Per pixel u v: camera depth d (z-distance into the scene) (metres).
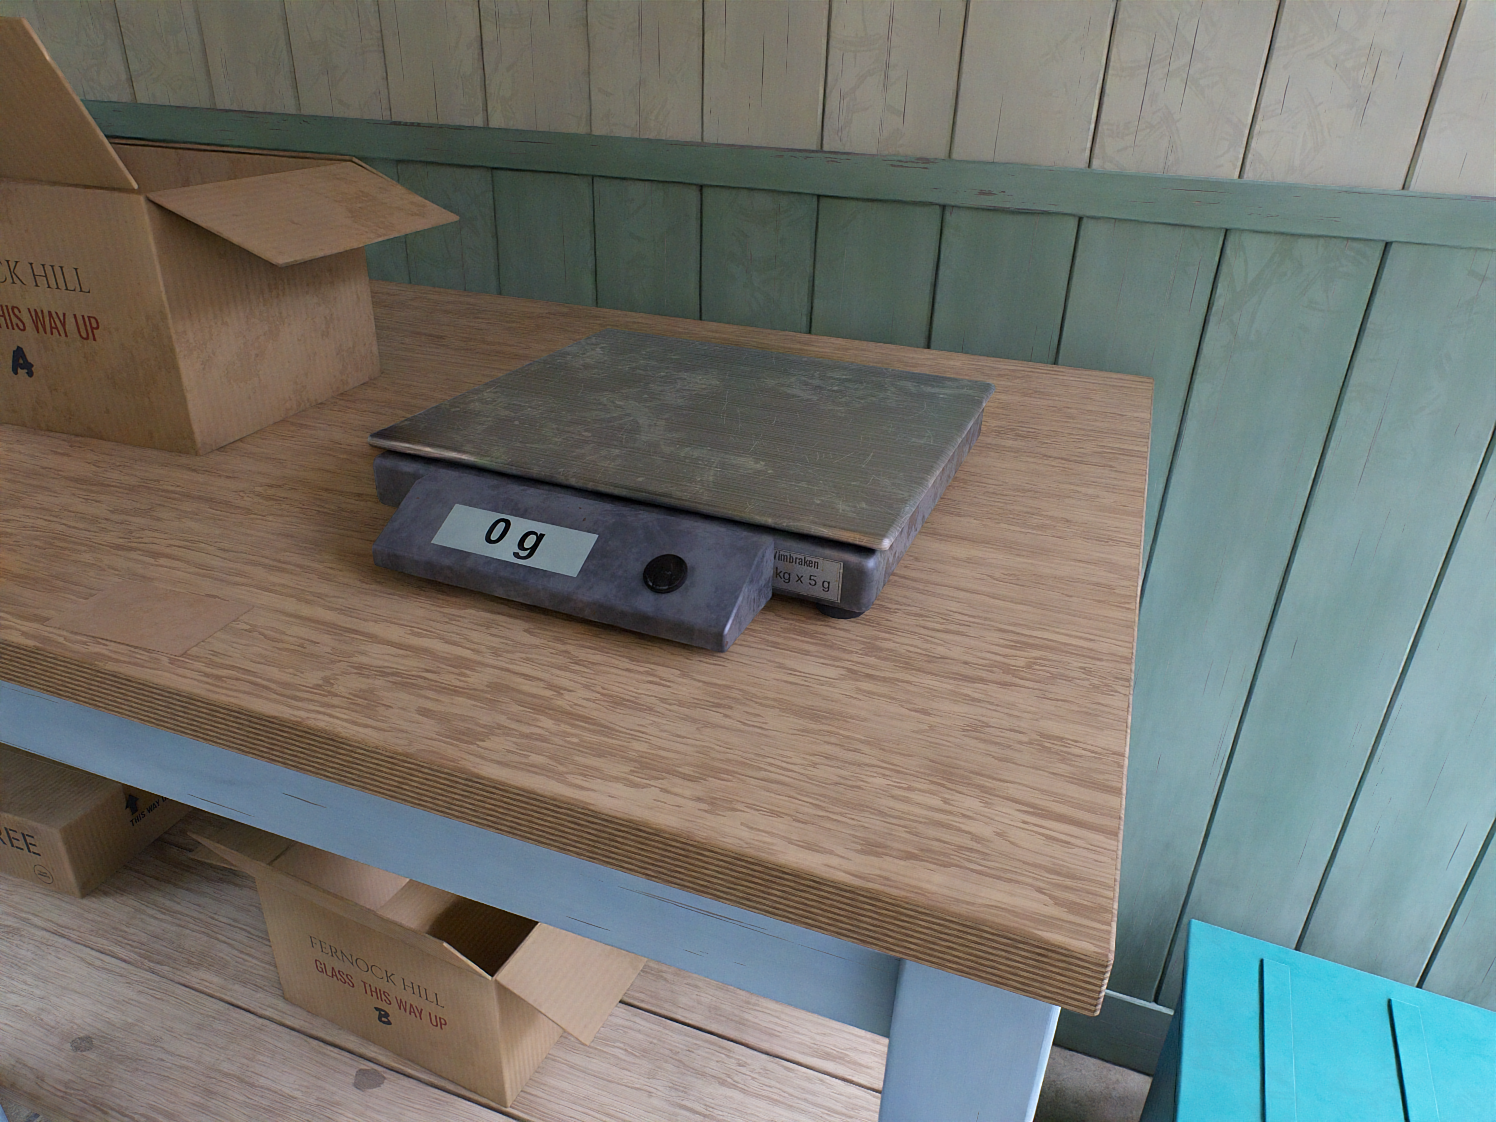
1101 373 0.920
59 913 1.115
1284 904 1.094
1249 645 0.990
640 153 0.992
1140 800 1.103
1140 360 0.917
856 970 0.428
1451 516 0.880
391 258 1.151
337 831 0.517
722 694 0.455
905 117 0.901
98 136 0.575
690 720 0.437
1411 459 0.872
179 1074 0.950
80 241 0.634
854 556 0.493
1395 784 0.996
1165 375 0.915
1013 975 0.348
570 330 0.995
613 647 0.487
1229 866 1.098
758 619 0.514
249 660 0.467
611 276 1.065
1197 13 0.795
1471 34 0.743
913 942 0.357
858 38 0.888
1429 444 0.863
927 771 0.411
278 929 0.972
